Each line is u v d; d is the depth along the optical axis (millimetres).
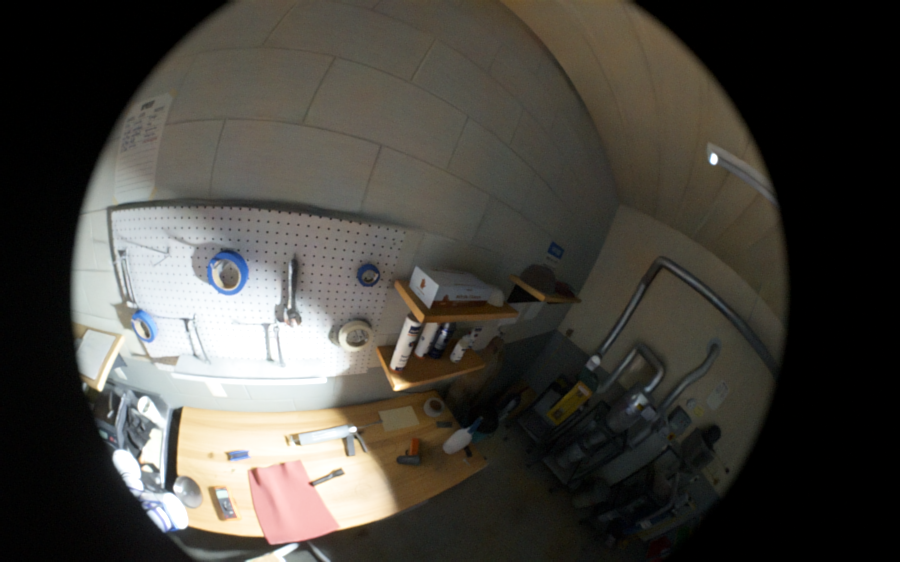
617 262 1486
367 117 337
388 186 466
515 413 2033
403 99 340
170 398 288
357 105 307
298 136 289
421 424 938
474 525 863
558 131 589
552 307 1547
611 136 646
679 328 874
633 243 1319
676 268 797
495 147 530
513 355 1656
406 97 339
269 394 603
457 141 470
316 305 516
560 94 470
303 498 384
